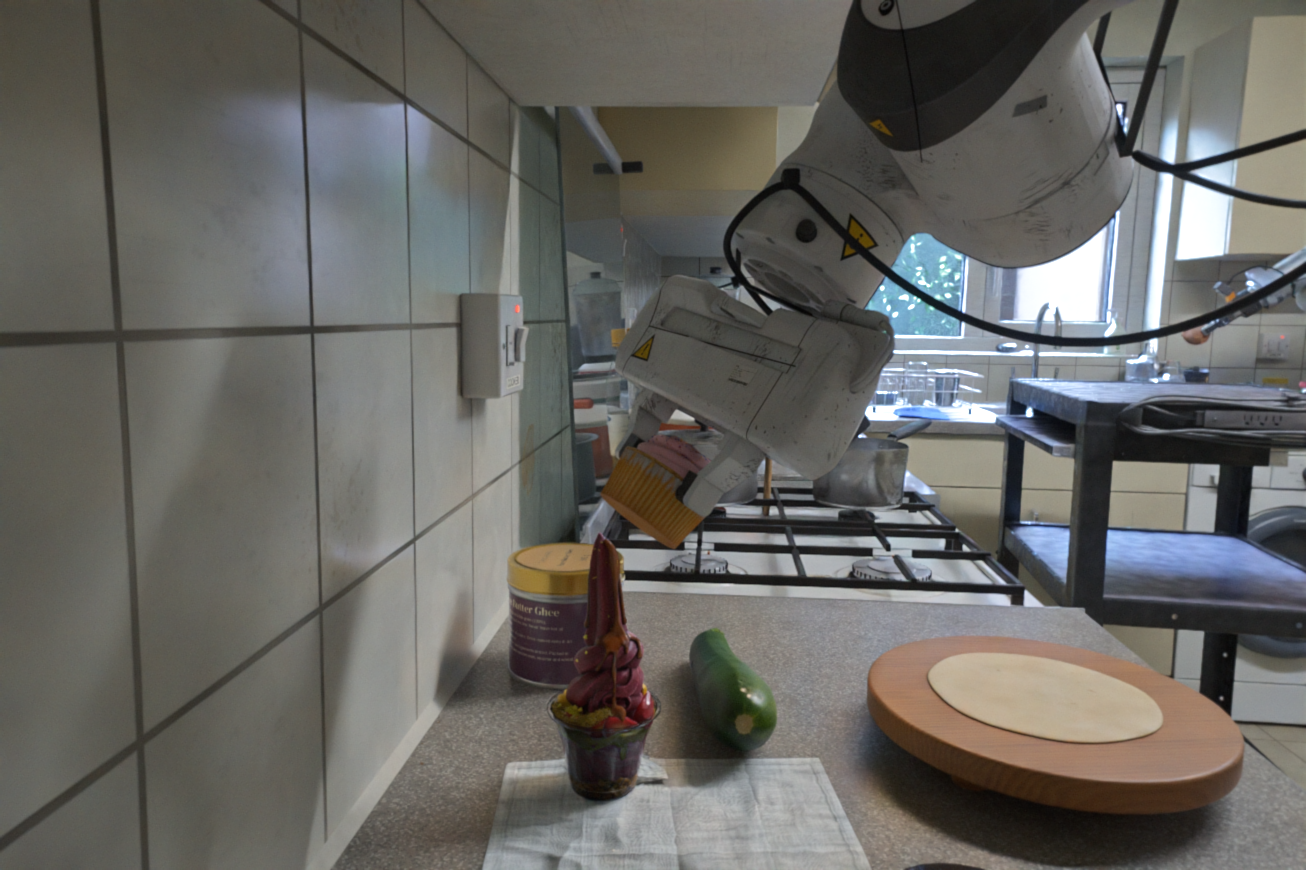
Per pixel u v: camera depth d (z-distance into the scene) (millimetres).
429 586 671
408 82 603
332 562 499
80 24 299
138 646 335
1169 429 1693
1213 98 2951
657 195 1588
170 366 349
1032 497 2699
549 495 1151
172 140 348
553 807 550
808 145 509
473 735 643
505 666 768
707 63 754
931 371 3127
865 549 1115
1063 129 403
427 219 647
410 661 633
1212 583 1889
